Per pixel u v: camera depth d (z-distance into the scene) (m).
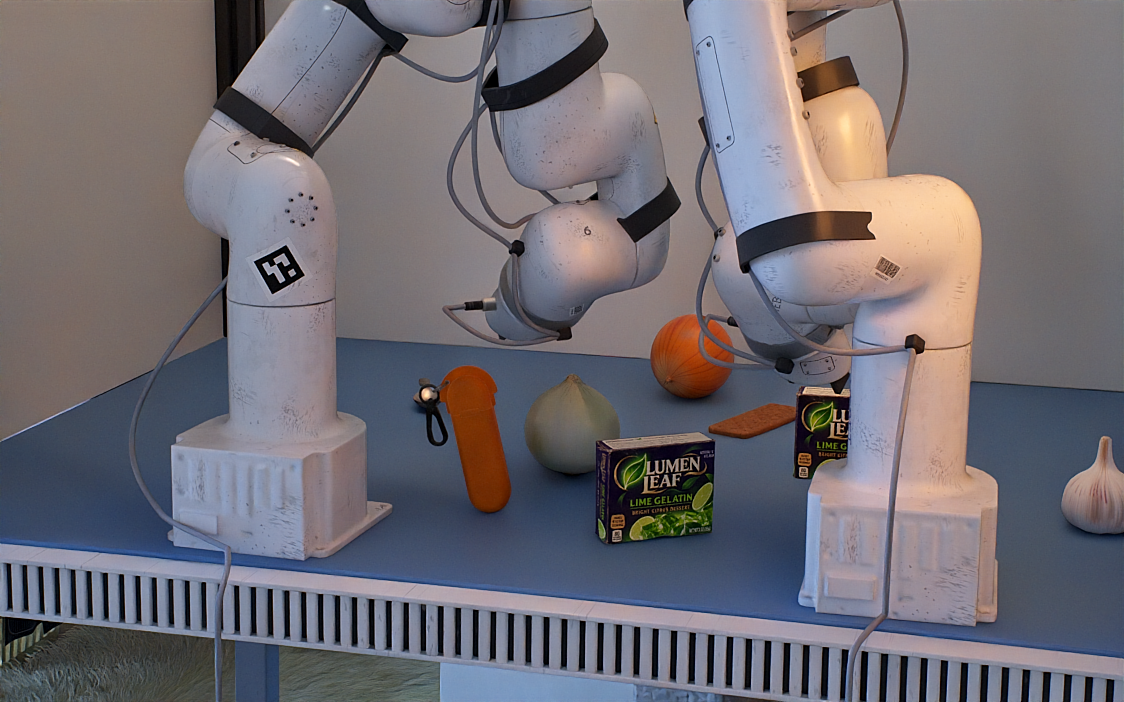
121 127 1.948
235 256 1.470
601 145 1.567
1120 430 1.854
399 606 1.395
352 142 2.161
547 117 1.548
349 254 2.188
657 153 1.597
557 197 2.113
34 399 1.822
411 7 1.483
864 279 1.307
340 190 2.176
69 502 1.593
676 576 1.431
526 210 2.125
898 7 1.499
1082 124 1.962
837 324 1.479
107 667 3.470
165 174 2.044
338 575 1.436
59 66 1.828
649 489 1.502
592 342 2.135
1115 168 1.962
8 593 1.478
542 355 2.133
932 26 1.980
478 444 1.559
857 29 1.999
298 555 1.455
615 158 1.581
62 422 1.836
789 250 1.288
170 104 2.045
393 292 2.183
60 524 1.537
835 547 1.349
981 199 2.000
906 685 1.314
